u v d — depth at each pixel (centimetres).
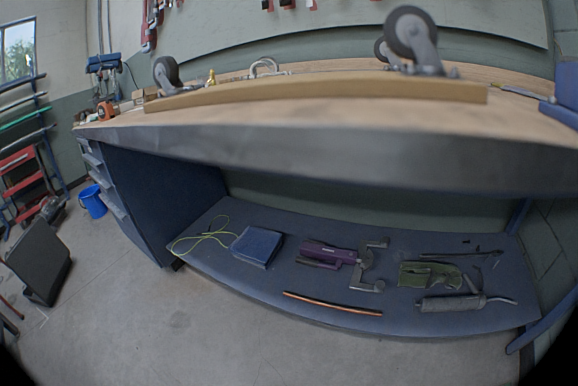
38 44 119.1
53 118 167.0
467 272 46.2
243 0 77.4
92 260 90.5
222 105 27.8
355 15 61.4
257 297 61.1
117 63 135.1
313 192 104.4
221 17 85.6
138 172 75.6
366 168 13.5
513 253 39.3
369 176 13.6
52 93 159.9
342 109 16.3
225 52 96.6
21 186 101.0
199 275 92.0
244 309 72.9
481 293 33.1
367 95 20.7
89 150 73.6
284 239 89.0
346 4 61.0
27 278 34.5
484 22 37.2
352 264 68.2
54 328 30.9
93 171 85.2
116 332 49.1
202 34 94.3
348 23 63.8
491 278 37.4
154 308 68.6
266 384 38.8
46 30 123.7
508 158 7.7
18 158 97.9
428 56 18.6
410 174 12.0
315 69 77.3
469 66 47.6
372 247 75.3
